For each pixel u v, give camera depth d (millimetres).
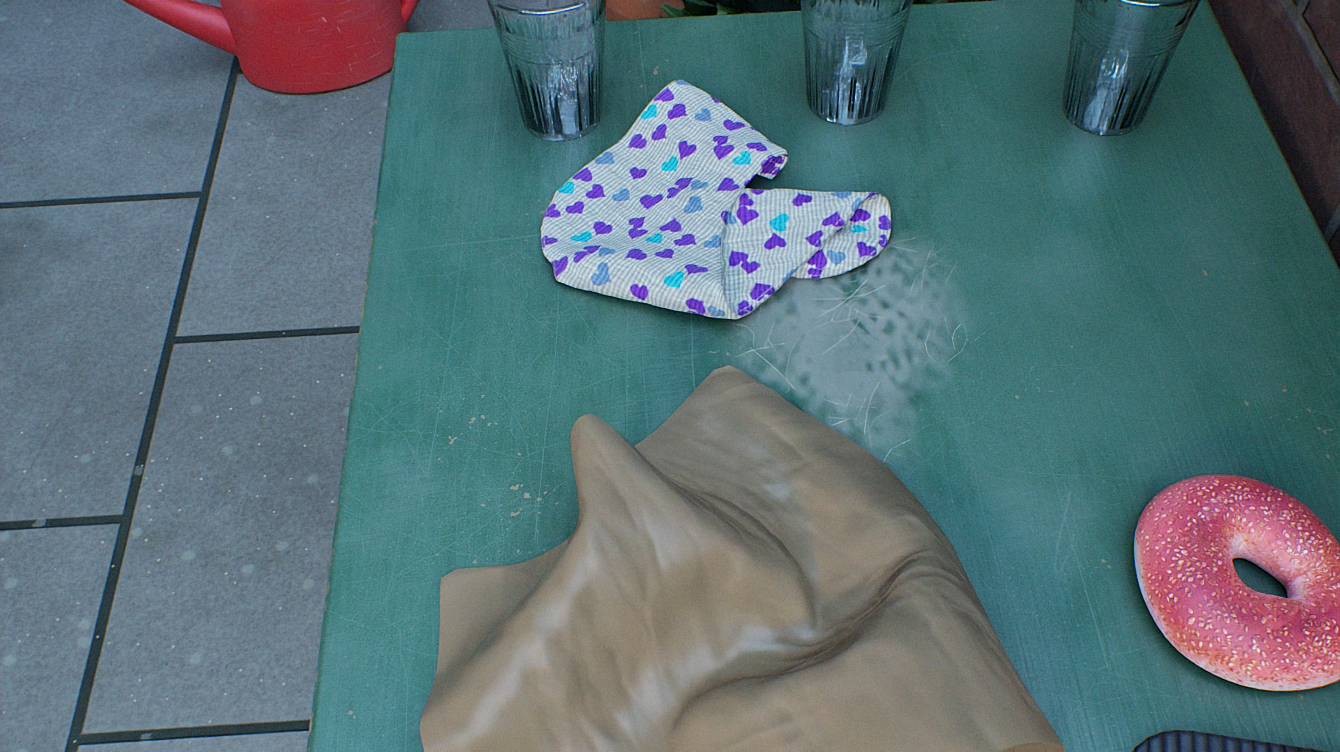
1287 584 532
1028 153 703
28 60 1704
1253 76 800
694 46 765
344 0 1563
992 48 758
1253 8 795
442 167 707
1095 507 567
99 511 1275
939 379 611
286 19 1560
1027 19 774
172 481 1295
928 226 672
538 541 563
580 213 678
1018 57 752
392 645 534
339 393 1357
